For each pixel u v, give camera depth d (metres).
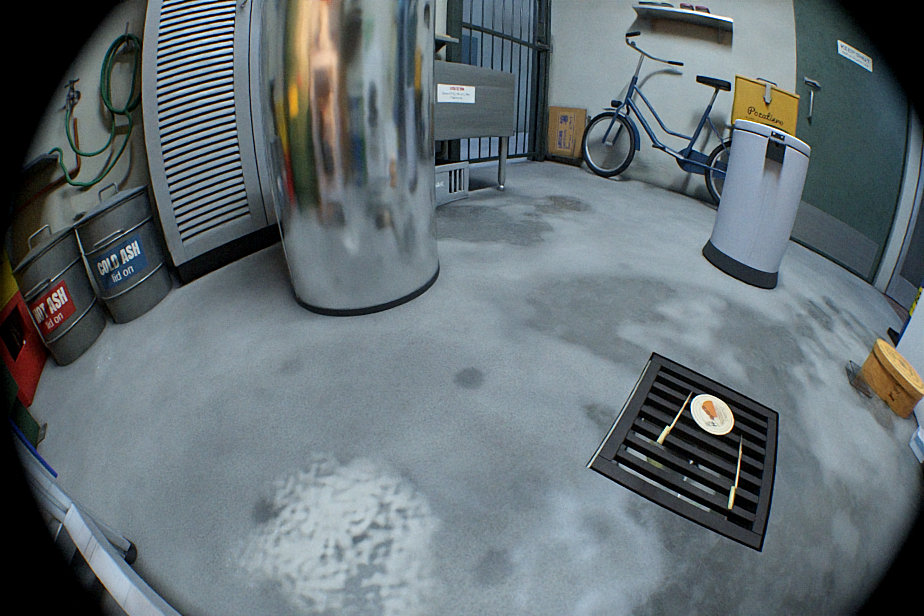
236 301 0.690
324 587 0.235
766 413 0.423
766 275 0.809
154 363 0.478
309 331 0.602
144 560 0.167
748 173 0.718
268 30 0.322
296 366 0.519
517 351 0.573
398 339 0.592
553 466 0.386
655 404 0.476
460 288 0.747
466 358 0.555
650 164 2.111
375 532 0.303
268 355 0.537
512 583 0.261
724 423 0.419
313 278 0.601
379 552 0.283
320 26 0.325
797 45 0.759
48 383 0.308
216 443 0.363
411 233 0.629
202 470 0.320
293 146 0.447
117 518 0.191
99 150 0.423
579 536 0.304
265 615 0.186
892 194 0.716
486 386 0.503
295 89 0.386
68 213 0.412
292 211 0.523
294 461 0.367
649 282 0.805
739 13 0.974
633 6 1.325
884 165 0.687
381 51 0.395
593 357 0.561
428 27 0.438
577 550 0.289
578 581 0.257
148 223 0.598
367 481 0.358
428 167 0.610
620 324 0.645
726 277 0.872
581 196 1.552
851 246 1.135
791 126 0.996
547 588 0.254
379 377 0.511
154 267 0.648
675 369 0.532
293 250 0.579
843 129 0.841
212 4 0.368
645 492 0.344
